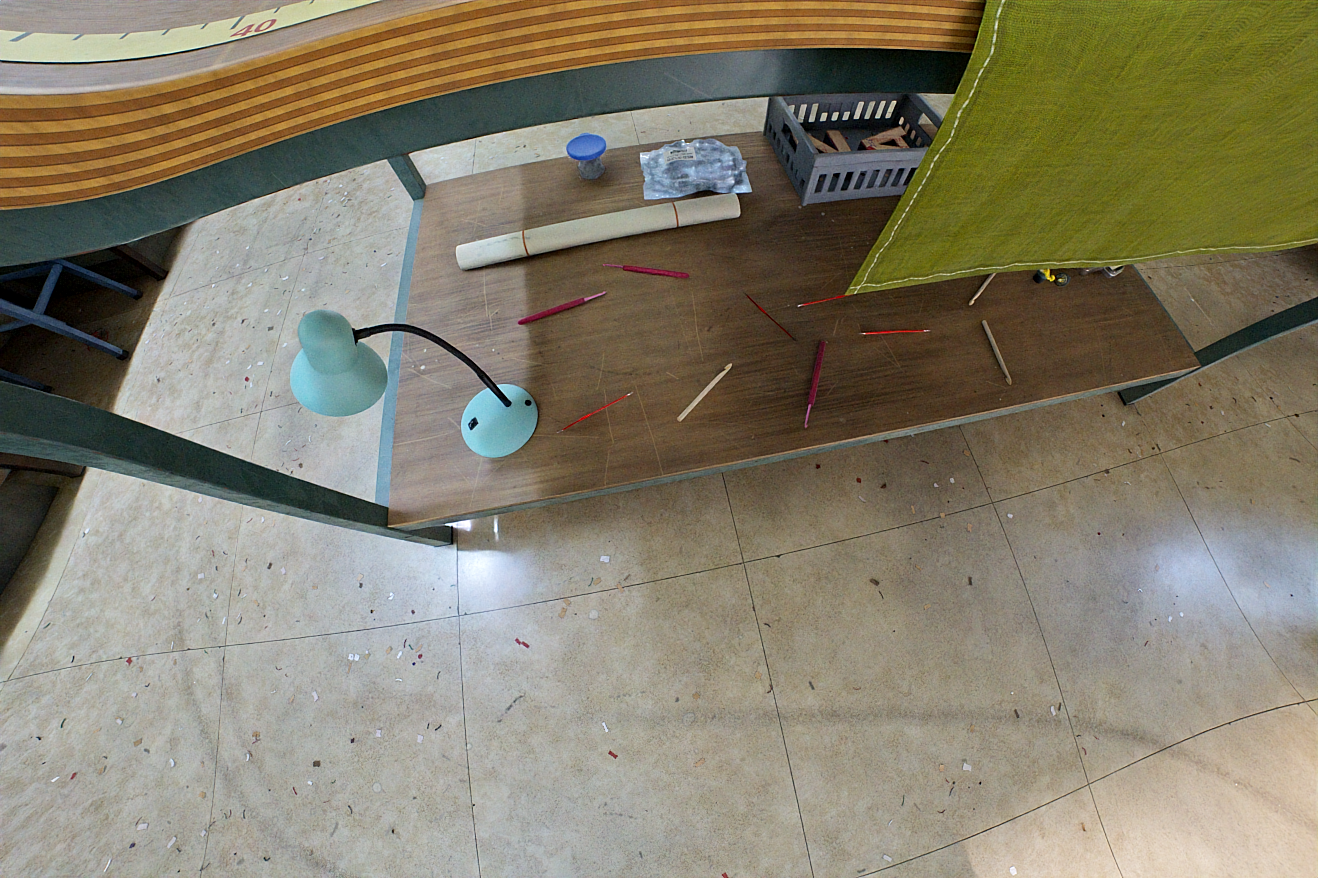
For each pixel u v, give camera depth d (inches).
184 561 31.37
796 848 23.86
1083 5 3.12
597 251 32.28
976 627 28.73
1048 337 28.70
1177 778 23.64
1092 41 3.35
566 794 25.43
